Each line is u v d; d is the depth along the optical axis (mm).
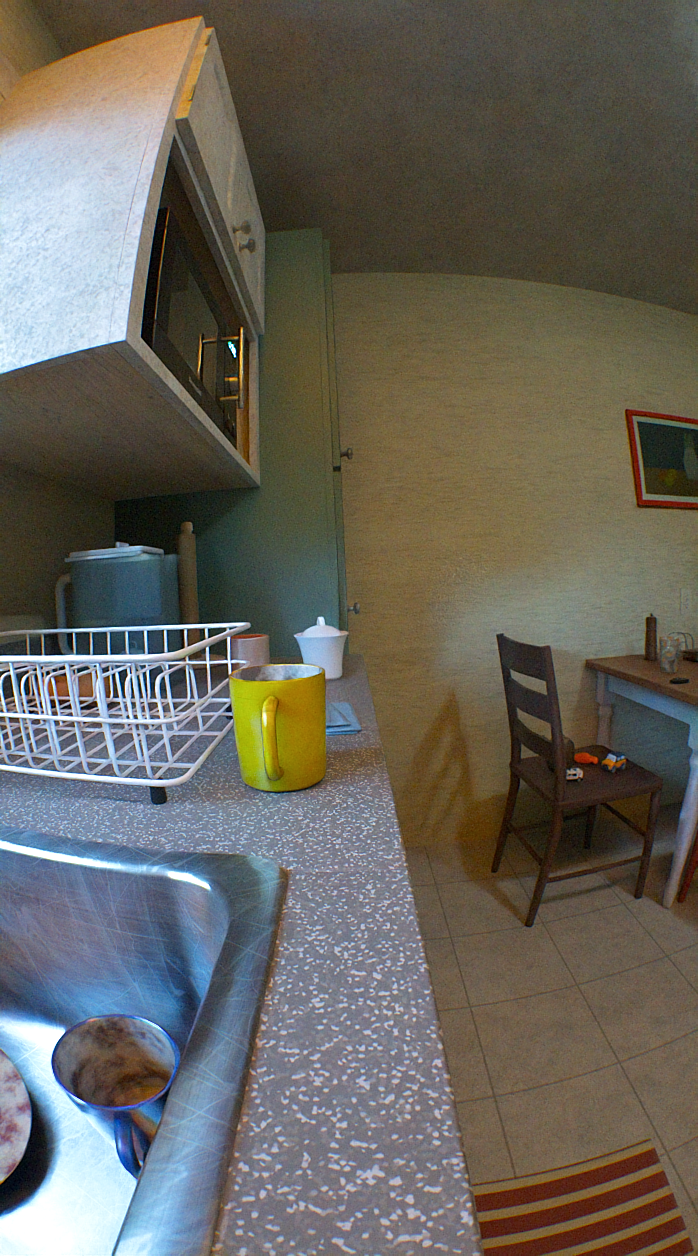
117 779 343
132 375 470
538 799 1795
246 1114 94
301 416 1141
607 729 1690
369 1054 124
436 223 1360
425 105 796
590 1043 693
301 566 1159
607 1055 638
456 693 1782
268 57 615
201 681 878
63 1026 252
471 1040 799
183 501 1158
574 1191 298
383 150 997
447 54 595
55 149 374
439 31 518
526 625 1763
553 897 1333
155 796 350
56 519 892
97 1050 201
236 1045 125
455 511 1749
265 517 1155
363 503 1757
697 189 851
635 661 1599
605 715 1683
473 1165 435
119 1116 137
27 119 370
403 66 654
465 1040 802
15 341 390
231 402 884
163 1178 60
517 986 960
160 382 500
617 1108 475
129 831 302
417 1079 109
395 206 1274
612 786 1226
